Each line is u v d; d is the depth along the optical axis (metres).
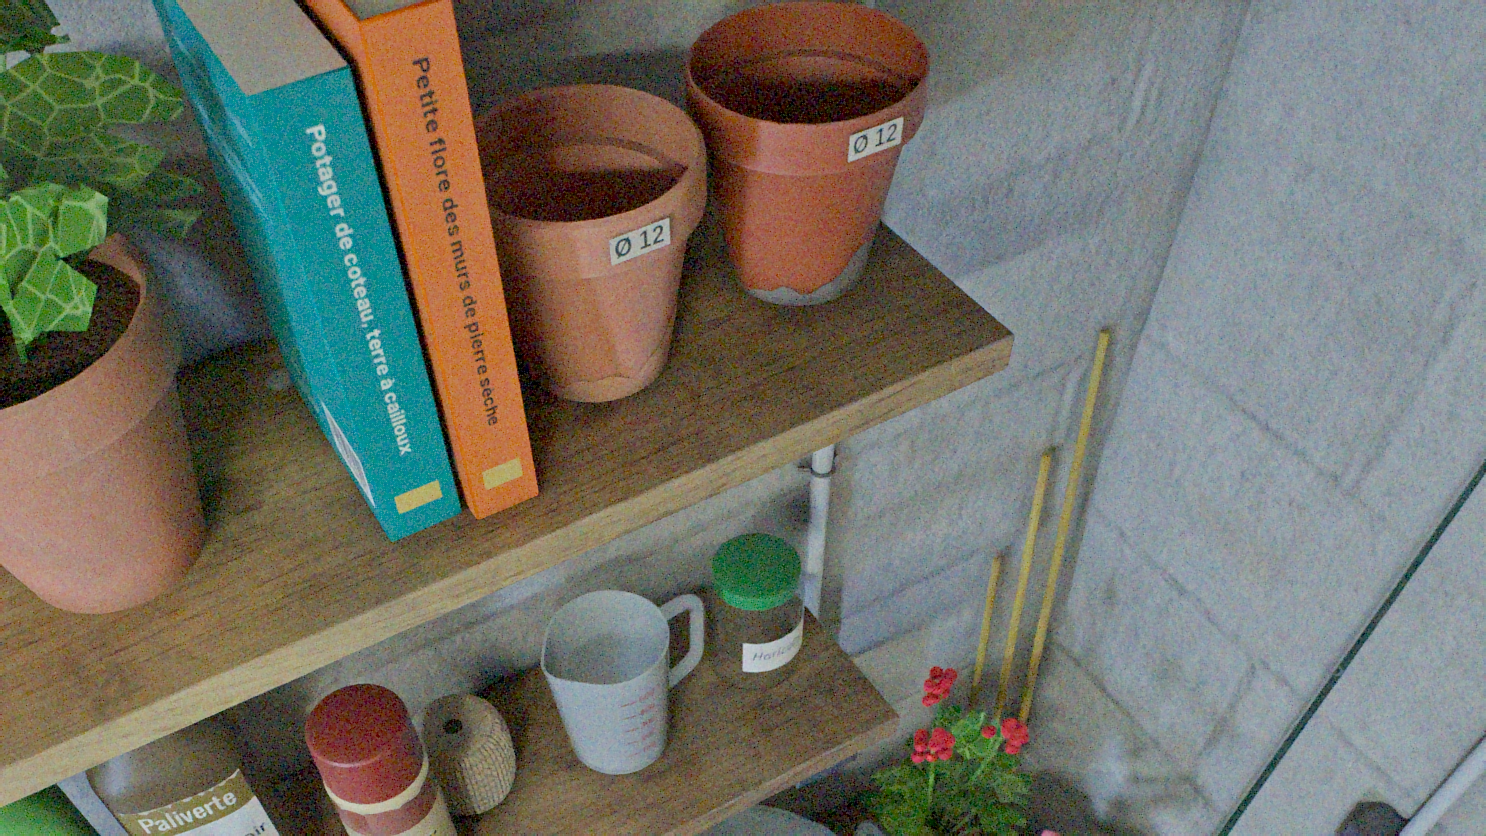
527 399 0.631
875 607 1.201
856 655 1.254
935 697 1.197
